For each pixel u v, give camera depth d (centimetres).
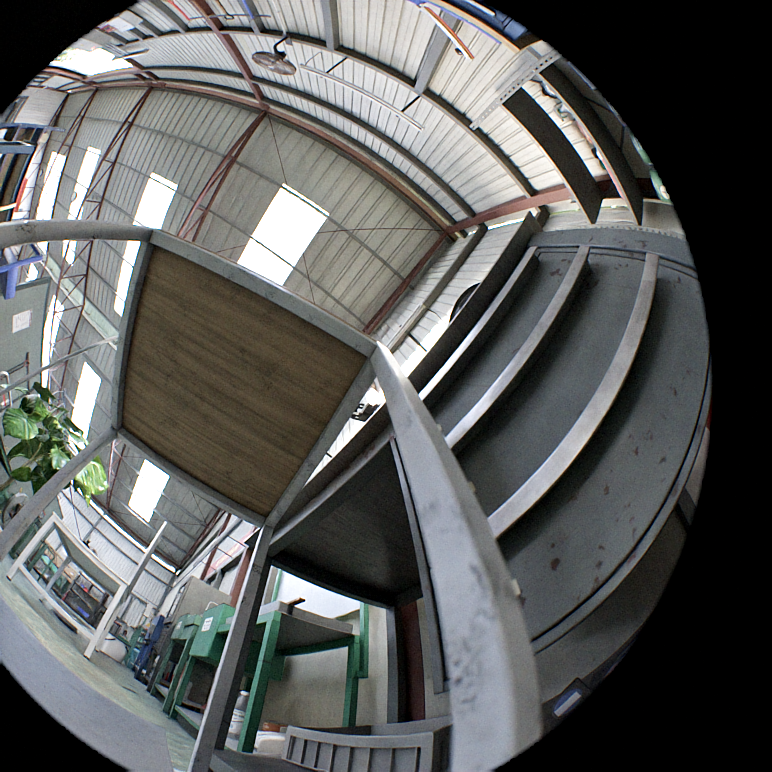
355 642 71.1
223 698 17.9
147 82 196.9
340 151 305.4
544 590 9.6
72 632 88.0
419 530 28.1
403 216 350.1
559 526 12.0
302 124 280.7
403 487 36.3
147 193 396.6
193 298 38.5
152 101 259.8
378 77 113.1
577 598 6.2
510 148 97.1
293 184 358.6
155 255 36.1
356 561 73.0
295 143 316.4
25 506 21.0
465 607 5.8
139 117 281.7
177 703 51.2
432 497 11.3
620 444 9.0
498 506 19.8
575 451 12.1
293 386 42.2
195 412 46.5
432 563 8.8
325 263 421.0
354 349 38.8
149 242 33.5
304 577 71.8
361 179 332.2
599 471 10.4
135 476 731.4
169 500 738.6
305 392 42.3
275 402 43.6
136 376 45.5
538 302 27.3
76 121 235.9
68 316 600.8
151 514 769.2
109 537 691.6
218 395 44.5
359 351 36.6
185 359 42.7
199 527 777.3
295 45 96.9
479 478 24.4
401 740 10.3
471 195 204.9
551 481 13.2
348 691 50.7
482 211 213.3
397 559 71.1
